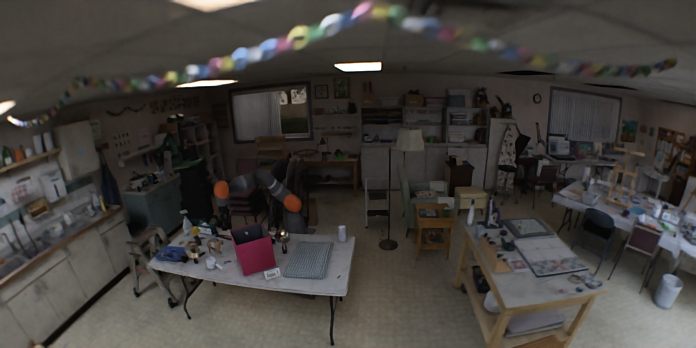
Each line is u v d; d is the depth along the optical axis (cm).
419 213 310.0
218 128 578.9
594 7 51.5
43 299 146.4
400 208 463.6
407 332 214.8
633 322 152.4
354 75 512.2
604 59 119.1
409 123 503.7
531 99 478.1
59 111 212.1
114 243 260.6
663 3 29.8
